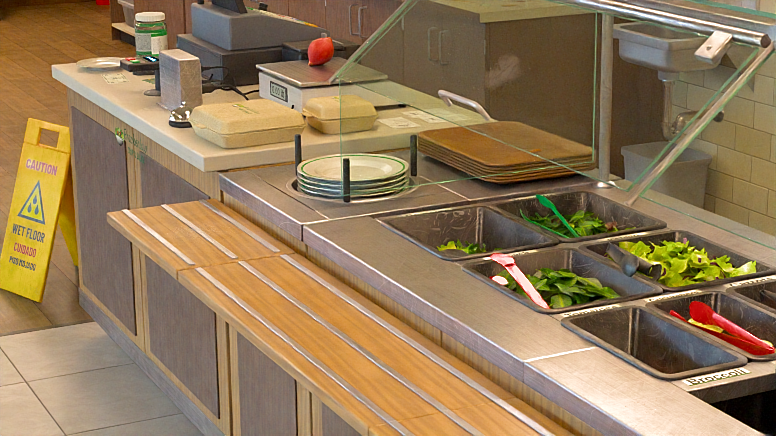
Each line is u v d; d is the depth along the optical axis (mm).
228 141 3889
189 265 3330
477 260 3139
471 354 2791
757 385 2536
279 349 2843
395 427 2492
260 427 3815
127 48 10717
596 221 3467
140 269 4591
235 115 3940
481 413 2552
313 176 3635
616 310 2825
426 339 2884
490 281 2991
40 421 4591
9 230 5762
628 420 2366
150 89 4647
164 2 9517
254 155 3893
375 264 3122
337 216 3459
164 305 4397
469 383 2666
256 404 3819
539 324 2776
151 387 4833
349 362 2777
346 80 3252
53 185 5617
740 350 2626
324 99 4119
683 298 2886
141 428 4533
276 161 3922
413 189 3665
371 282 3112
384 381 2689
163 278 4373
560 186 3685
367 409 2573
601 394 2465
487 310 2851
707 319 2832
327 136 4030
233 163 3873
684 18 2602
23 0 12673
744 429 2330
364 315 3014
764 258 3132
